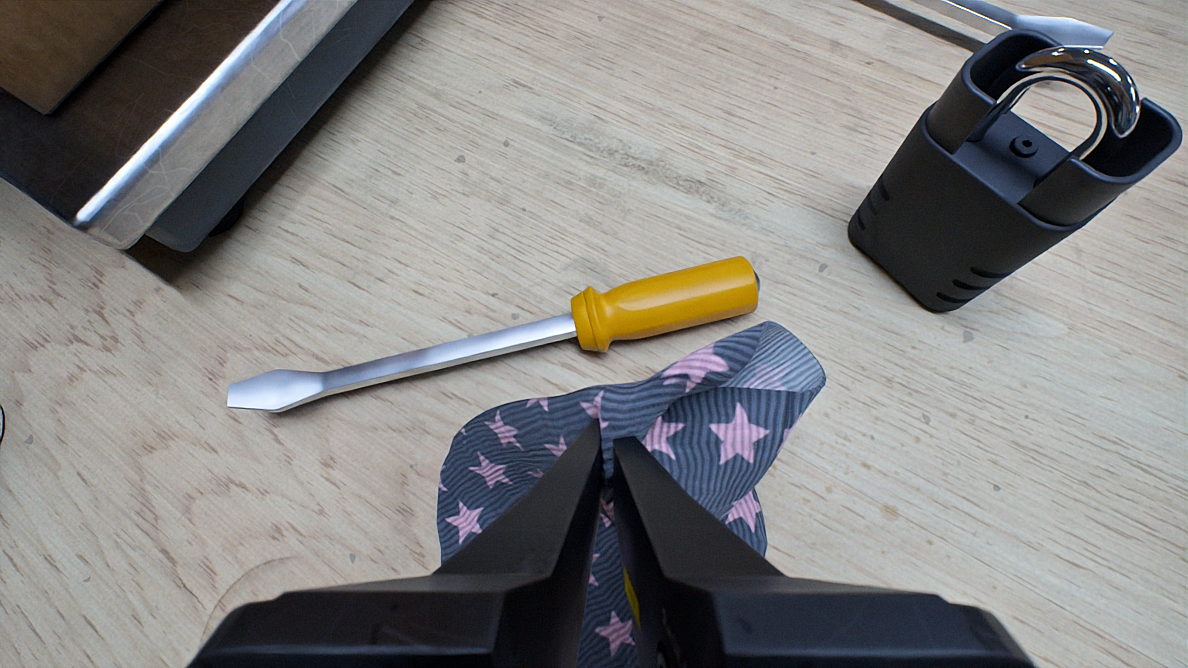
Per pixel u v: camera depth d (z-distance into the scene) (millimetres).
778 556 179
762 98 238
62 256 253
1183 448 176
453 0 278
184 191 212
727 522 181
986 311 198
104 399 227
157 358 230
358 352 220
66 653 195
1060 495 176
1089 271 198
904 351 196
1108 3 234
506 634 50
